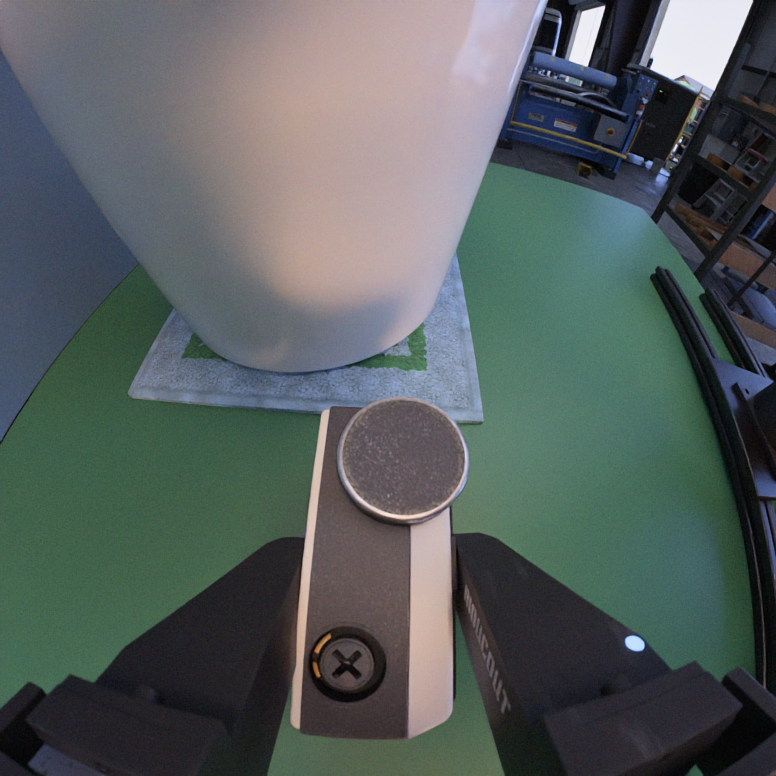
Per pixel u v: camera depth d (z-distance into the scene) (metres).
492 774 0.085
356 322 0.160
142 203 0.084
